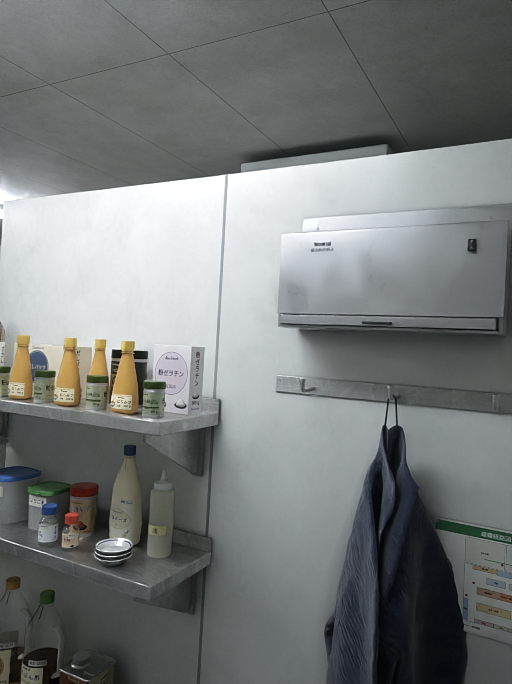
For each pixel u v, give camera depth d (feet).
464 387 3.617
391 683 3.424
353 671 3.552
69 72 5.095
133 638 4.858
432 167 3.774
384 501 3.529
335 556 3.996
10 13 4.228
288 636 4.150
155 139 6.636
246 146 6.697
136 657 4.833
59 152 7.307
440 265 3.342
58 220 5.531
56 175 8.355
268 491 4.278
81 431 5.264
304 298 3.768
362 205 4.003
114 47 4.616
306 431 4.144
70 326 5.392
